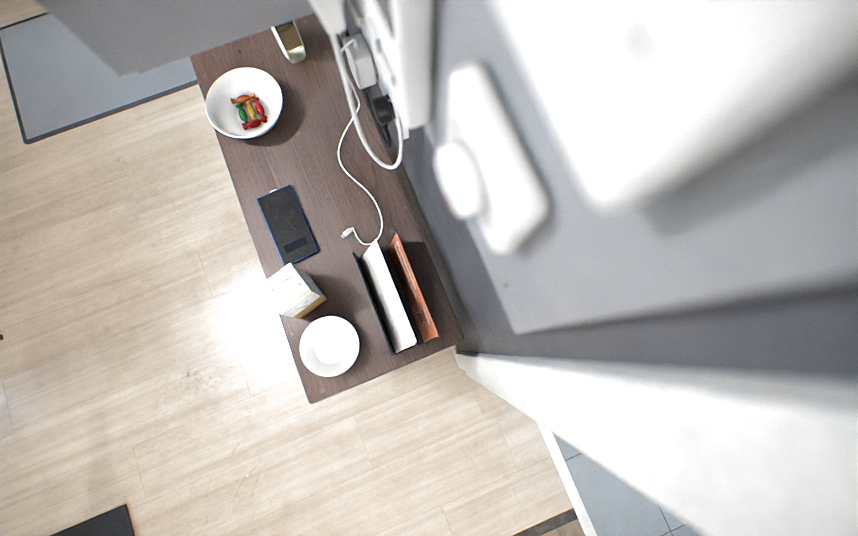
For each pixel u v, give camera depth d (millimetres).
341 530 1527
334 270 882
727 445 149
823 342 117
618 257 171
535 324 330
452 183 234
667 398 177
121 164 1769
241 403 1603
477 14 211
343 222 901
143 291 1676
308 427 1588
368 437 1583
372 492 1549
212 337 1646
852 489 105
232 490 1549
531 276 292
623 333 231
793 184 90
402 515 1536
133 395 1607
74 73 1835
